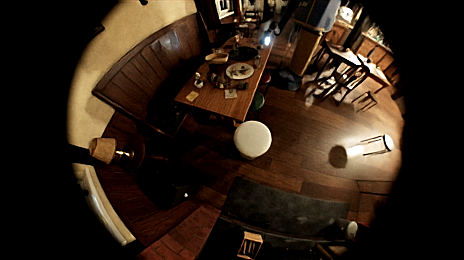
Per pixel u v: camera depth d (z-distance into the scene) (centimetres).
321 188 96.5
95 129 46.9
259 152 71.0
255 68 90.1
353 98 150.4
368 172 87.6
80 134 33.9
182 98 81.4
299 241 62.4
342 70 192.3
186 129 121.9
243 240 63.7
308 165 112.5
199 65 142.5
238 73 87.5
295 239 64.6
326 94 158.7
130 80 67.8
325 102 151.2
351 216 67.2
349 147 112.1
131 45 56.0
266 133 76.4
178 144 140.6
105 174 45.8
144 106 92.9
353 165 99.2
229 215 95.5
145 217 40.0
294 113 146.9
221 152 131.4
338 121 133.1
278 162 119.4
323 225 72.9
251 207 98.3
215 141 138.6
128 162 70.3
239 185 111.4
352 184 87.9
